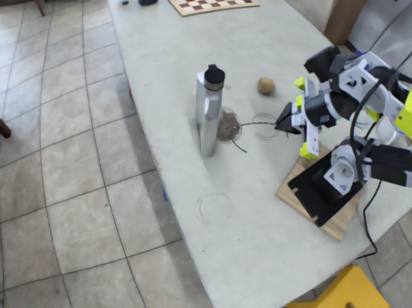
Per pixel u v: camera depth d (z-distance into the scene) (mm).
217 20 874
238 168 596
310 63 374
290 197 553
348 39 2053
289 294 466
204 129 508
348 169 431
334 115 398
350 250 512
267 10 949
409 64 1516
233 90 705
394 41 1562
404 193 588
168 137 623
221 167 594
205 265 491
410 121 274
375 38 1727
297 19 940
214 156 606
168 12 890
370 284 723
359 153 418
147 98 676
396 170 342
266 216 546
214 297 461
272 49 810
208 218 538
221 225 532
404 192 589
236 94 699
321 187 535
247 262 498
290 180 562
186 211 542
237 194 566
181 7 895
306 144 439
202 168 590
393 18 1443
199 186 570
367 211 559
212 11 901
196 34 821
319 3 1737
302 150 443
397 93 295
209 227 529
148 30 825
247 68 753
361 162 390
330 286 760
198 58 760
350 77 317
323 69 363
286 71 762
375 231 534
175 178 575
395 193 586
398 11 1447
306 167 590
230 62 760
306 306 750
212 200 557
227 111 670
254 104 687
